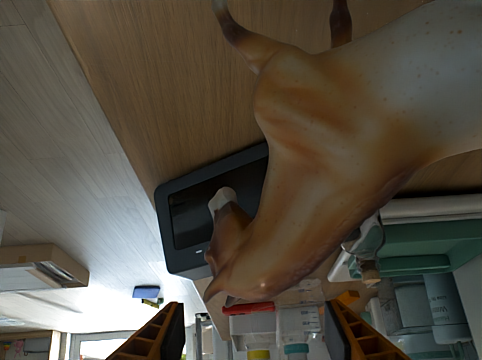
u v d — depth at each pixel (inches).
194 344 237.20
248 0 8.79
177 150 13.70
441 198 17.22
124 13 8.89
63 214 101.50
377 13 9.29
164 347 4.82
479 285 20.05
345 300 32.97
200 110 11.93
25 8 50.12
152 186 15.78
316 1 8.91
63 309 190.66
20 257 116.10
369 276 14.10
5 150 76.09
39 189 89.75
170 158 14.11
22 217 101.62
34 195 92.02
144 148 13.48
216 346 55.72
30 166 81.39
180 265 14.27
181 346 5.78
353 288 32.45
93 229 110.78
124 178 87.74
